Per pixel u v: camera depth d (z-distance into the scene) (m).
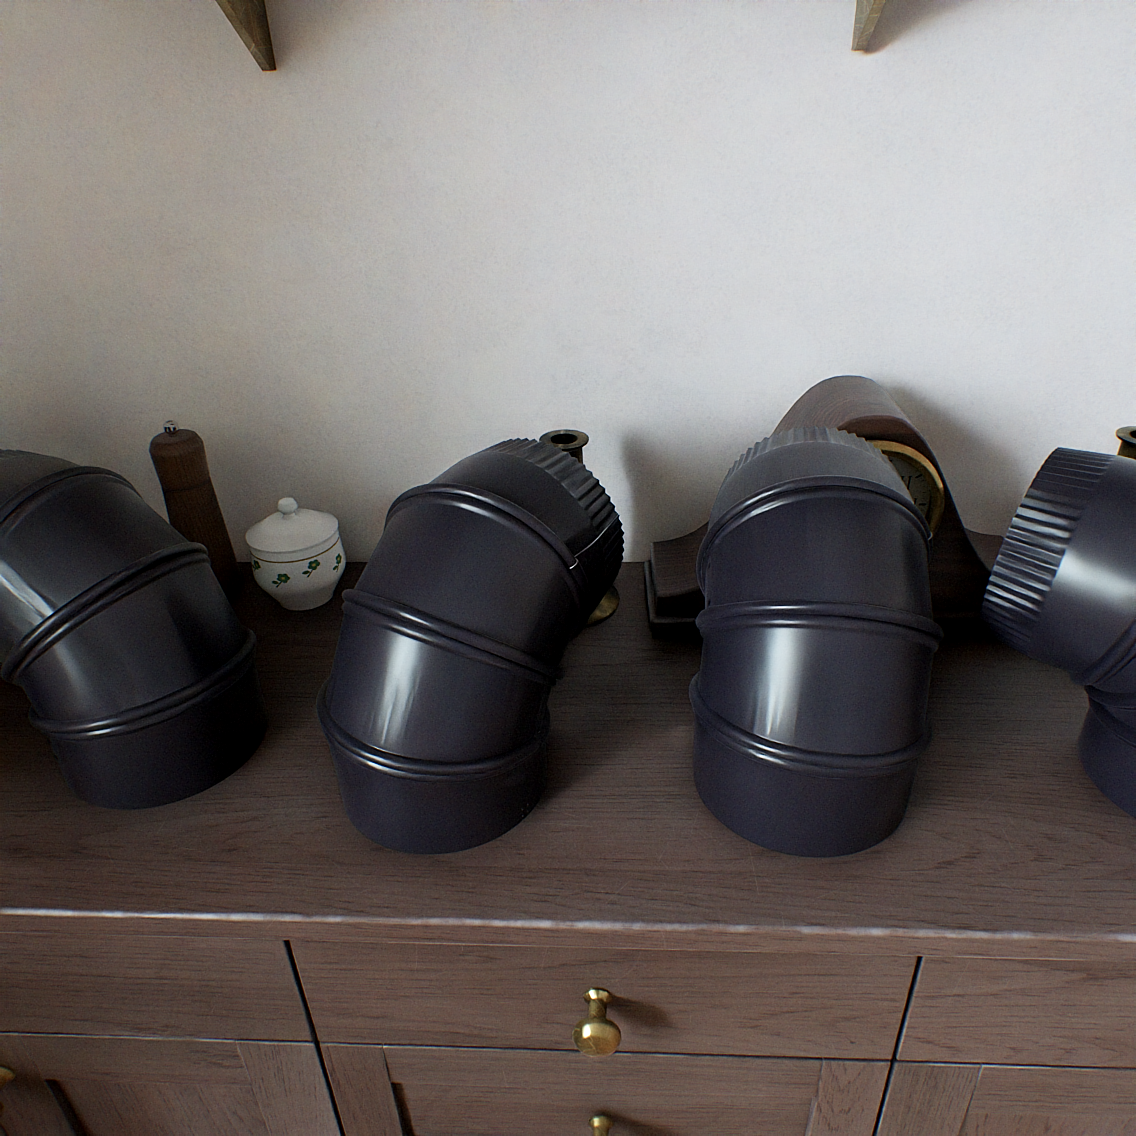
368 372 0.875
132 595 0.625
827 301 0.818
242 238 0.817
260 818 0.654
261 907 0.587
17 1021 0.675
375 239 0.811
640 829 0.633
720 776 0.617
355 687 0.590
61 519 0.630
